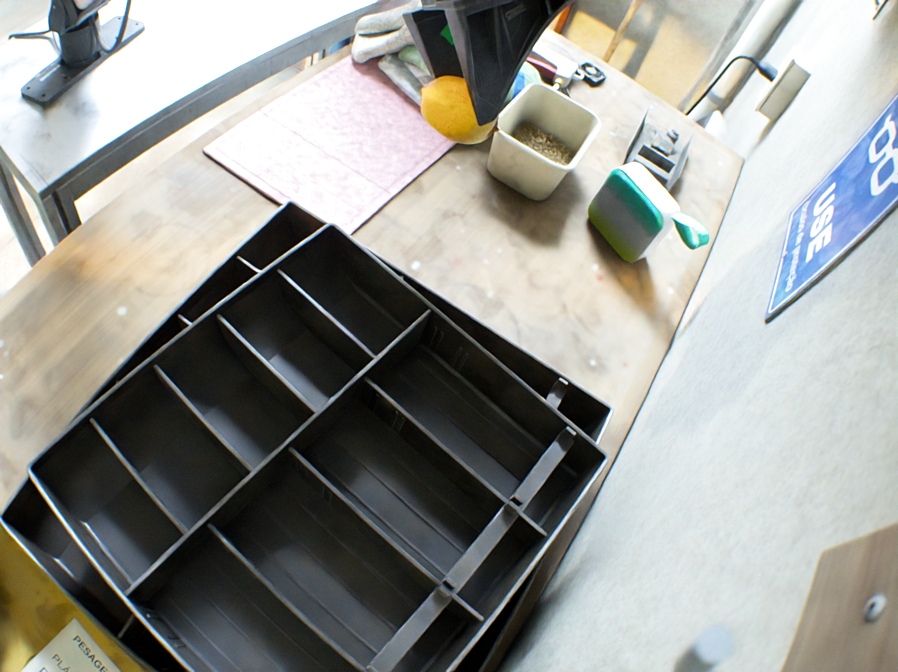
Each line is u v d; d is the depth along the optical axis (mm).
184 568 332
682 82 1711
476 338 499
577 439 401
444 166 642
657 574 296
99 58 610
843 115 452
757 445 287
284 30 723
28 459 380
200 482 363
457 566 343
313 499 377
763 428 293
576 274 611
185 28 685
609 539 402
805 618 141
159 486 354
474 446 424
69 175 537
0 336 418
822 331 290
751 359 370
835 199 367
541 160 587
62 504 312
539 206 648
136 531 335
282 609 336
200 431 380
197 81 637
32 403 402
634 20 1650
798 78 702
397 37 655
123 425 352
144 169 1555
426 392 437
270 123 606
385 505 387
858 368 231
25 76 582
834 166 404
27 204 1395
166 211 524
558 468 431
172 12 699
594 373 555
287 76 1891
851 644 113
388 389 430
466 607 330
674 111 837
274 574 346
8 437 381
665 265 655
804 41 890
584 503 487
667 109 834
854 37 532
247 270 468
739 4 1409
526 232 623
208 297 454
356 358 413
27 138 537
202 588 329
